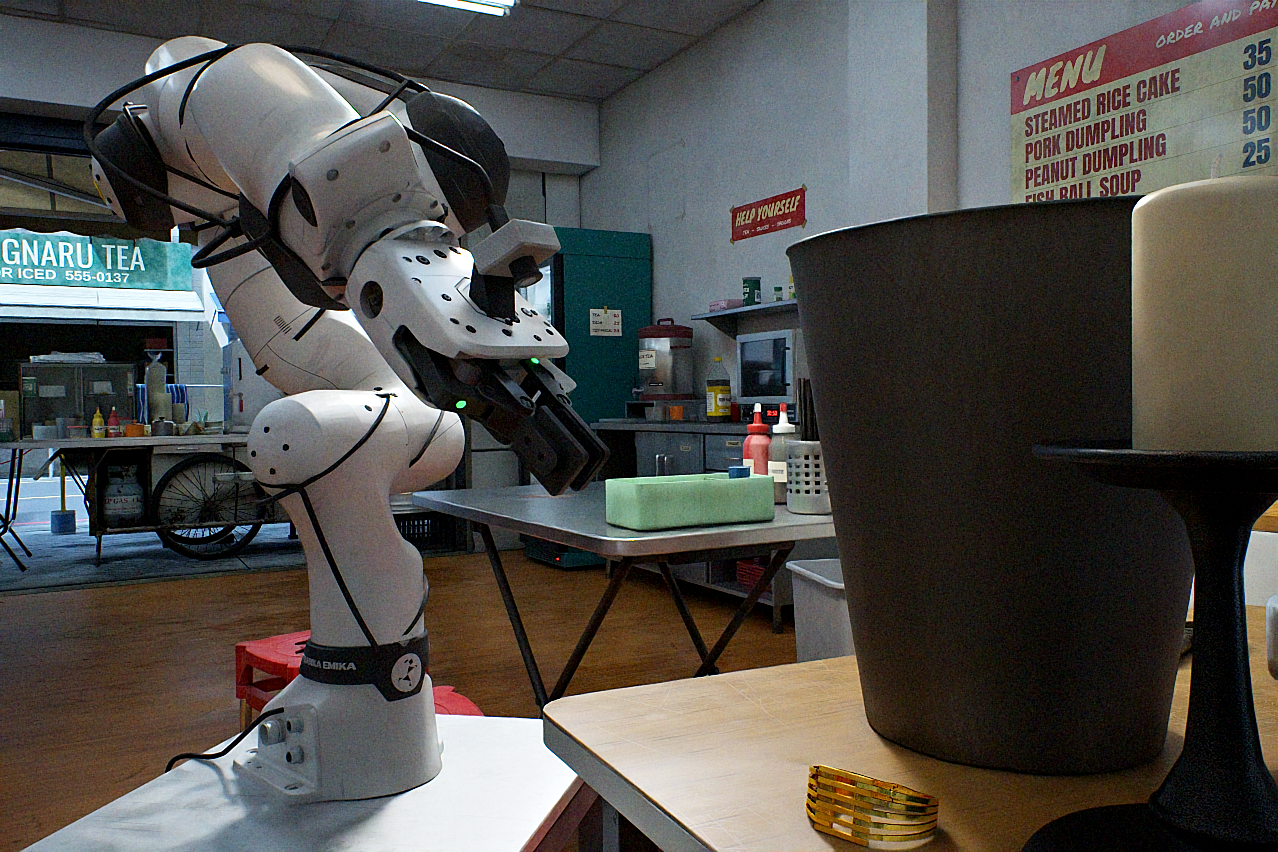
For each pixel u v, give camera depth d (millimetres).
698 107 5542
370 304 579
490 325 562
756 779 540
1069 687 536
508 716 3112
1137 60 3217
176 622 4607
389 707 991
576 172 6804
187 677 3653
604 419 5416
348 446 938
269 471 921
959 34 3882
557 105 6487
